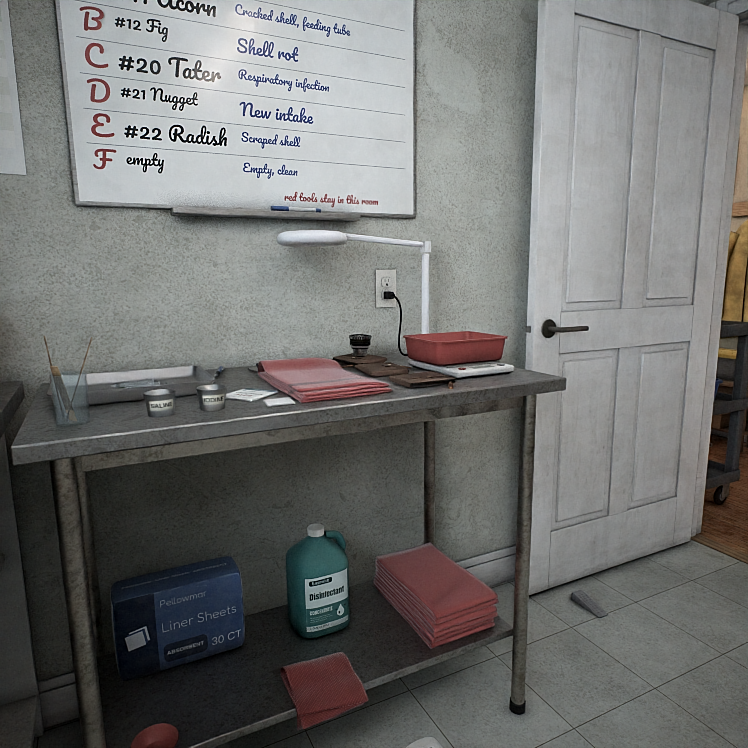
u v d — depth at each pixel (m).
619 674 1.597
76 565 0.918
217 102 1.393
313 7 1.462
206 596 1.332
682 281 2.090
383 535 1.828
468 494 1.962
